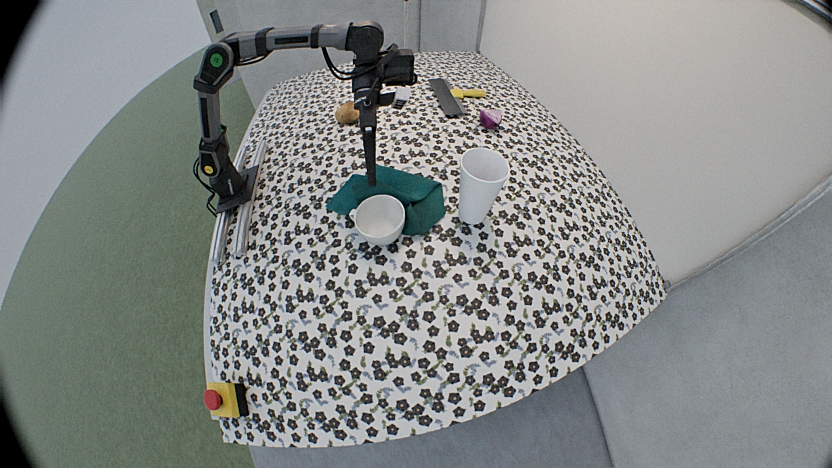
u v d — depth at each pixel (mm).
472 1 988
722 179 244
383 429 322
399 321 420
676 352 485
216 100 295
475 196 428
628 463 614
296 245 481
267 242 481
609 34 385
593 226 540
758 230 170
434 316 427
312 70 1918
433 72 909
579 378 1043
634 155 498
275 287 432
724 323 307
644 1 225
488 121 649
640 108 416
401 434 320
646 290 455
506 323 424
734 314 275
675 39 217
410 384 366
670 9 180
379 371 374
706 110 231
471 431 929
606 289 457
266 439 276
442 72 913
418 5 1644
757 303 203
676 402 443
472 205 456
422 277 462
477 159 448
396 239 498
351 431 314
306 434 299
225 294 410
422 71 912
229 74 276
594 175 637
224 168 431
